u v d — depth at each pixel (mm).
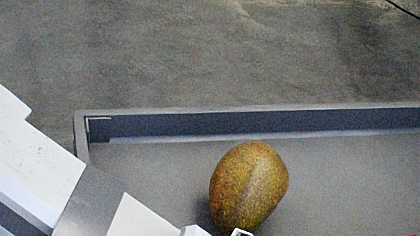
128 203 367
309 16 3123
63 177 357
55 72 2601
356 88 2701
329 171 896
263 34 2957
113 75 2619
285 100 2593
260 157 776
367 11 3220
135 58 2723
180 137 919
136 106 2481
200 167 880
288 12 3133
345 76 2761
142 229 361
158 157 888
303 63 2807
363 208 847
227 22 3009
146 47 2793
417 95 2705
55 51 2713
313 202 848
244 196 763
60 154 365
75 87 2538
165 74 2655
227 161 782
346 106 946
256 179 766
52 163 359
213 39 2887
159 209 816
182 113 903
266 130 939
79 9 2987
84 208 350
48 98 2471
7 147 351
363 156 927
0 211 346
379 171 905
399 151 942
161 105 2499
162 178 858
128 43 2805
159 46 2807
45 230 343
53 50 2717
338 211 839
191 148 908
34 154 357
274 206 783
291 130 946
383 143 953
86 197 354
